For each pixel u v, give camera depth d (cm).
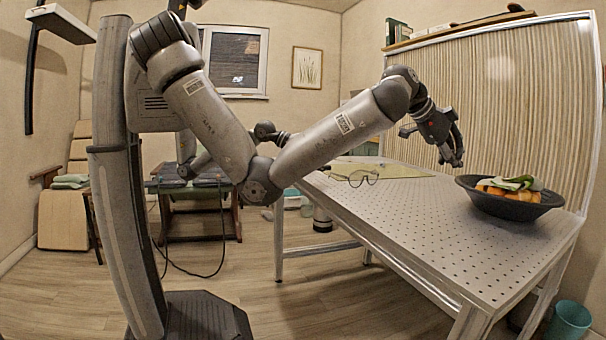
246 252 184.8
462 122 99.5
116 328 87.2
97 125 49.2
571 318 68.9
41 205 133.5
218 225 229.5
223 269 158.7
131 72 46.1
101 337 78.1
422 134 49.3
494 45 77.0
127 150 56.8
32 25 105.4
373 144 185.4
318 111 331.6
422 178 98.5
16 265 97.2
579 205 49.4
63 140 189.5
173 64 37.4
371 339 102.3
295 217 262.5
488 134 86.6
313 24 303.9
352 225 62.3
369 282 151.4
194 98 40.4
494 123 83.3
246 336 79.6
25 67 111.4
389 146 153.2
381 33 238.8
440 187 84.0
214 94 42.9
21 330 56.1
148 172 270.0
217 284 141.3
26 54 108.7
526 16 79.1
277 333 106.4
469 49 89.7
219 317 83.6
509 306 27.7
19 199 115.7
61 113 181.5
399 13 207.6
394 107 37.6
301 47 303.4
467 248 38.8
